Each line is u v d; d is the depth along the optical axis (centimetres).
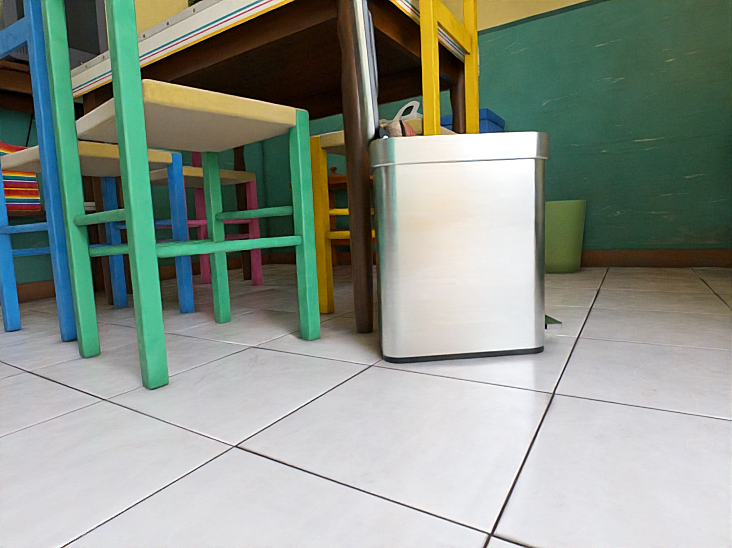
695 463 42.2
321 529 36.2
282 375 74.8
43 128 101.1
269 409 60.9
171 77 128.3
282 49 136.3
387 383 68.5
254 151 295.0
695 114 171.6
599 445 46.7
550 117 200.8
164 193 239.1
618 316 103.0
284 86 172.5
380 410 58.8
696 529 33.5
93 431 56.6
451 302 76.6
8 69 150.6
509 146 73.5
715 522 34.1
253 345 95.0
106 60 137.4
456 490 40.4
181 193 133.6
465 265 76.1
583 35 189.5
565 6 191.9
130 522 38.2
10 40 105.7
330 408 60.3
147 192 68.7
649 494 38.1
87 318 91.0
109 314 142.4
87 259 90.6
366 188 96.4
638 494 38.2
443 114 228.5
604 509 36.5
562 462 43.9
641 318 99.9
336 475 44.0
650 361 71.5
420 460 45.9
